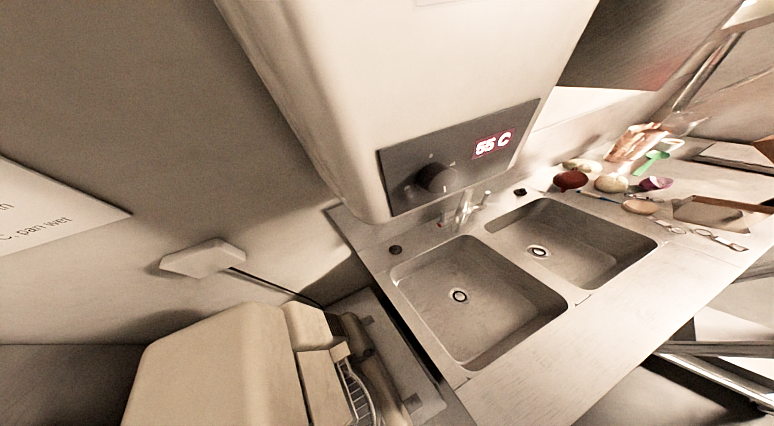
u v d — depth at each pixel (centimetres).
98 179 25.8
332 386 44.9
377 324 86.7
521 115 21.4
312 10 9.3
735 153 75.8
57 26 17.2
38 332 38.2
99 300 39.0
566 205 72.9
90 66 19.4
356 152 16.2
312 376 40.6
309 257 60.1
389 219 26.0
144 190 28.9
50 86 19.2
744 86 78.5
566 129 70.2
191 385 29.2
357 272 84.2
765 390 74.4
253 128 29.2
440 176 19.6
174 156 27.5
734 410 79.8
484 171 26.8
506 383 39.0
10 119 19.6
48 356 40.0
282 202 41.1
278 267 56.9
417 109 15.5
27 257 28.6
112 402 43.6
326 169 21.6
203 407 27.1
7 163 21.0
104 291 38.0
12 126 19.9
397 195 22.2
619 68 23.3
